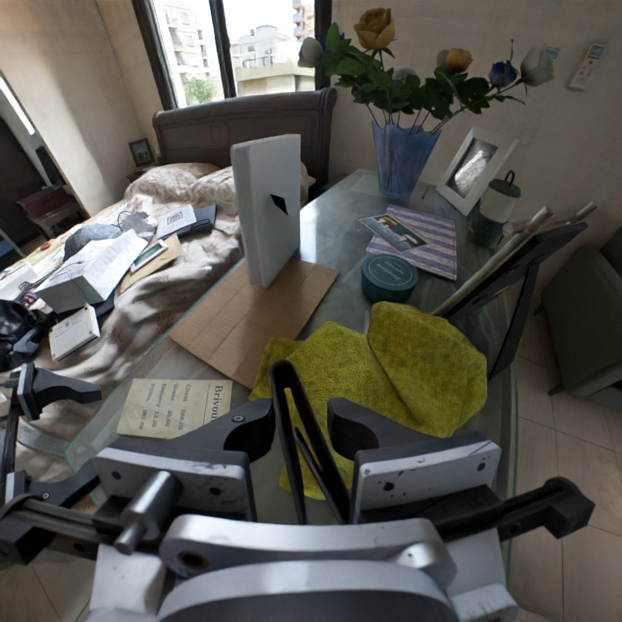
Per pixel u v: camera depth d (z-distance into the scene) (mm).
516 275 216
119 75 1434
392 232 476
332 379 234
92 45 1151
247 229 283
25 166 2001
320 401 222
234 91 1332
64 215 1677
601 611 373
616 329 618
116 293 780
